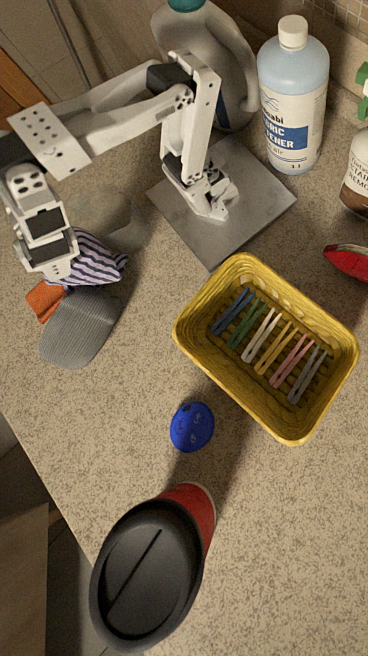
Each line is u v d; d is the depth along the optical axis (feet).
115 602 0.874
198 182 1.397
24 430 1.366
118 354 1.484
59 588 3.301
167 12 1.487
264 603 1.155
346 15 1.580
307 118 1.447
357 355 1.271
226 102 1.748
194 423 1.341
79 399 1.412
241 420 1.379
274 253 1.676
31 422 1.378
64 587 3.304
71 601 3.263
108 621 0.860
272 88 1.310
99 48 5.001
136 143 1.957
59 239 1.028
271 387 1.417
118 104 1.037
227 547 1.215
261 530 1.235
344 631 1.126
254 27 2.131
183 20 1.457
